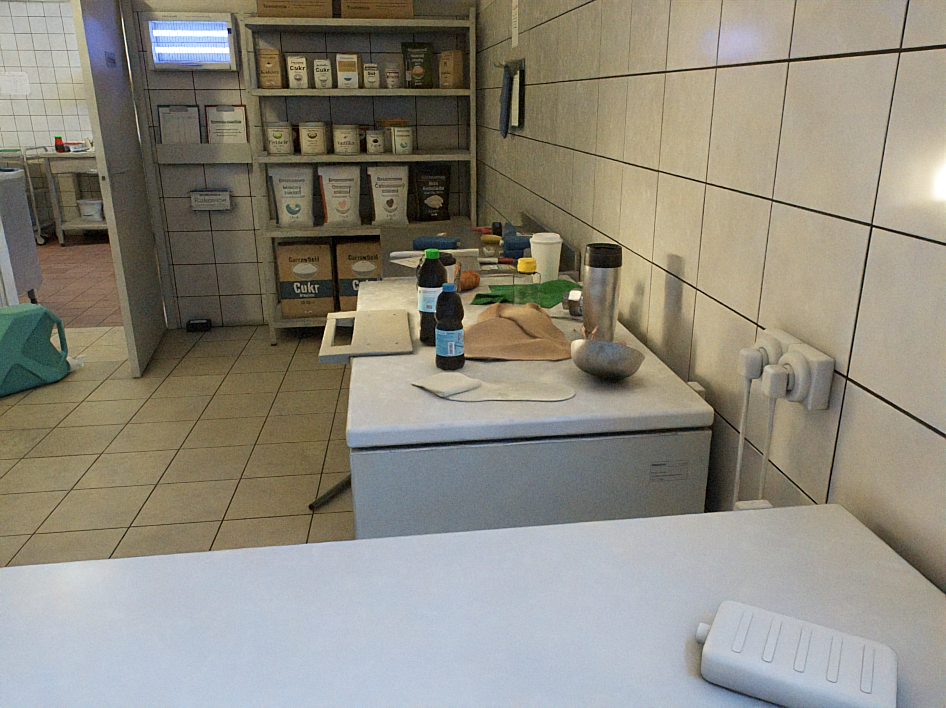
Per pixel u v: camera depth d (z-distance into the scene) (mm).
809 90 1052
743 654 658
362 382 1411
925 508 861
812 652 660
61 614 761
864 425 965
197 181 4467
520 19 3069
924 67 830
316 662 695
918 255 853
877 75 909
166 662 696
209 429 3280
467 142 4610
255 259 4659
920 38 834
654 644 718
